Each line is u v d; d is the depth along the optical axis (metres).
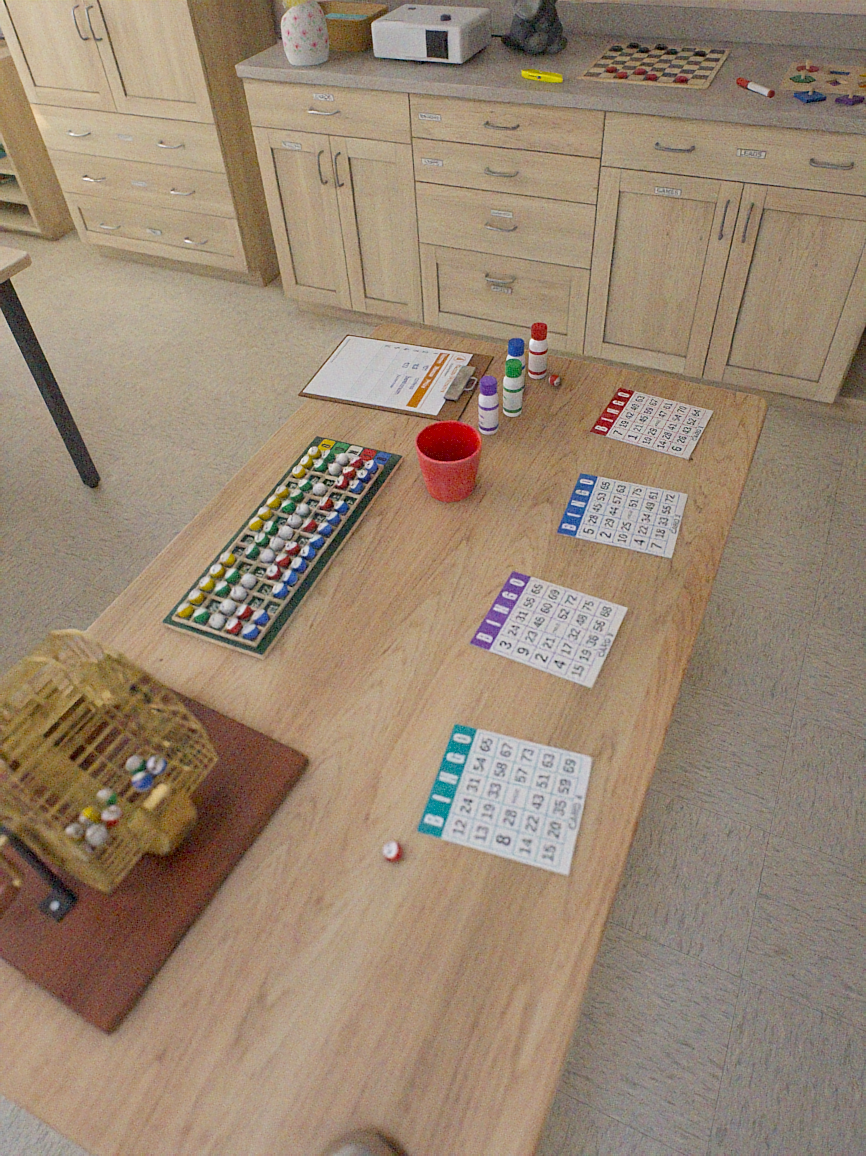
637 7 2.491
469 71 2.380
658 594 1.154
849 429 2.563
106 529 2.419
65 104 3.122
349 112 2.524
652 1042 1.416
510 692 1.051
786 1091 1.357
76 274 3.601
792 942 1.518
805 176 2.108
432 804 0.946
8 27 2.995
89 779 0.934
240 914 0.871
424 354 1.613
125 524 2.430
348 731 1.023
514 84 2.274
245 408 2.816
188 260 3.396
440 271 2.778
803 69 2.189
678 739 1.828
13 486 2.583
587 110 2.225
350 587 1.194
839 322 2.320
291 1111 0.744
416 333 1.681
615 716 1.018
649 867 1.630
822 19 2.320
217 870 0.882
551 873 0.885
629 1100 1.359
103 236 3.514
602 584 1.173
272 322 3.217
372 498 1.313
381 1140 0.701
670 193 2.278
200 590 1.189
